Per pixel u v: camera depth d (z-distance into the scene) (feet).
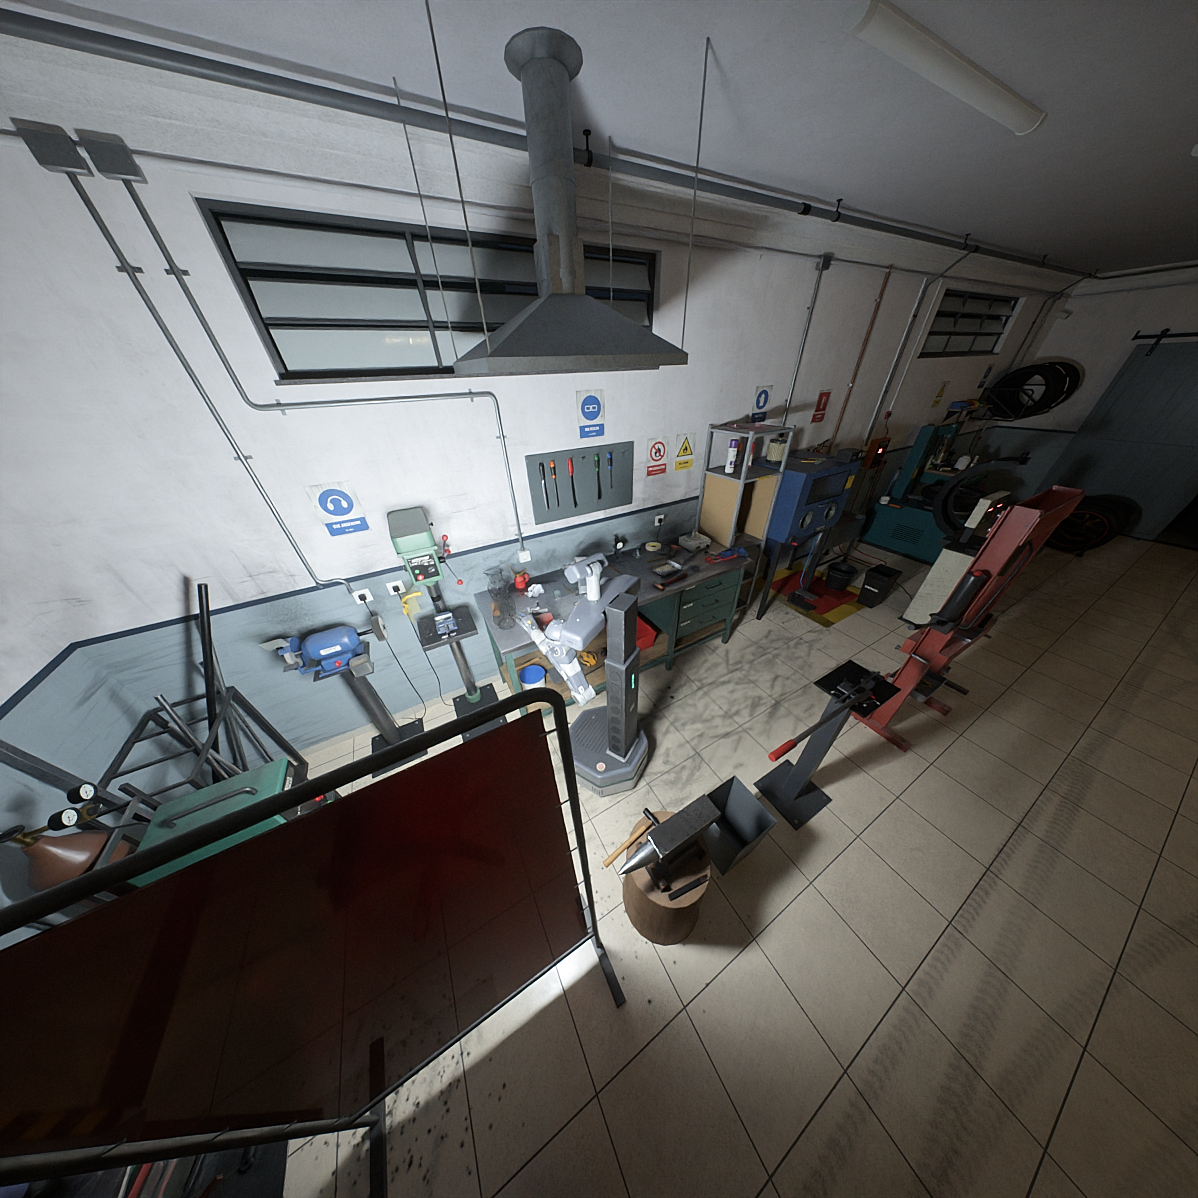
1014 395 16.034
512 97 3.893
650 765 7.349
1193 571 12.998
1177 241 10.163
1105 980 4.643
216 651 5.989
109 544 4.772
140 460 4.545
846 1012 4.486
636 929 5.198
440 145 4.379
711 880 5.679
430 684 8.500
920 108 4.310
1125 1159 3.614
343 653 6.049
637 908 4.790
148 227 3.742
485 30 3.120
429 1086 4.120
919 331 11.124
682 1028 4.421
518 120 4.253
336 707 7.583
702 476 9.427
